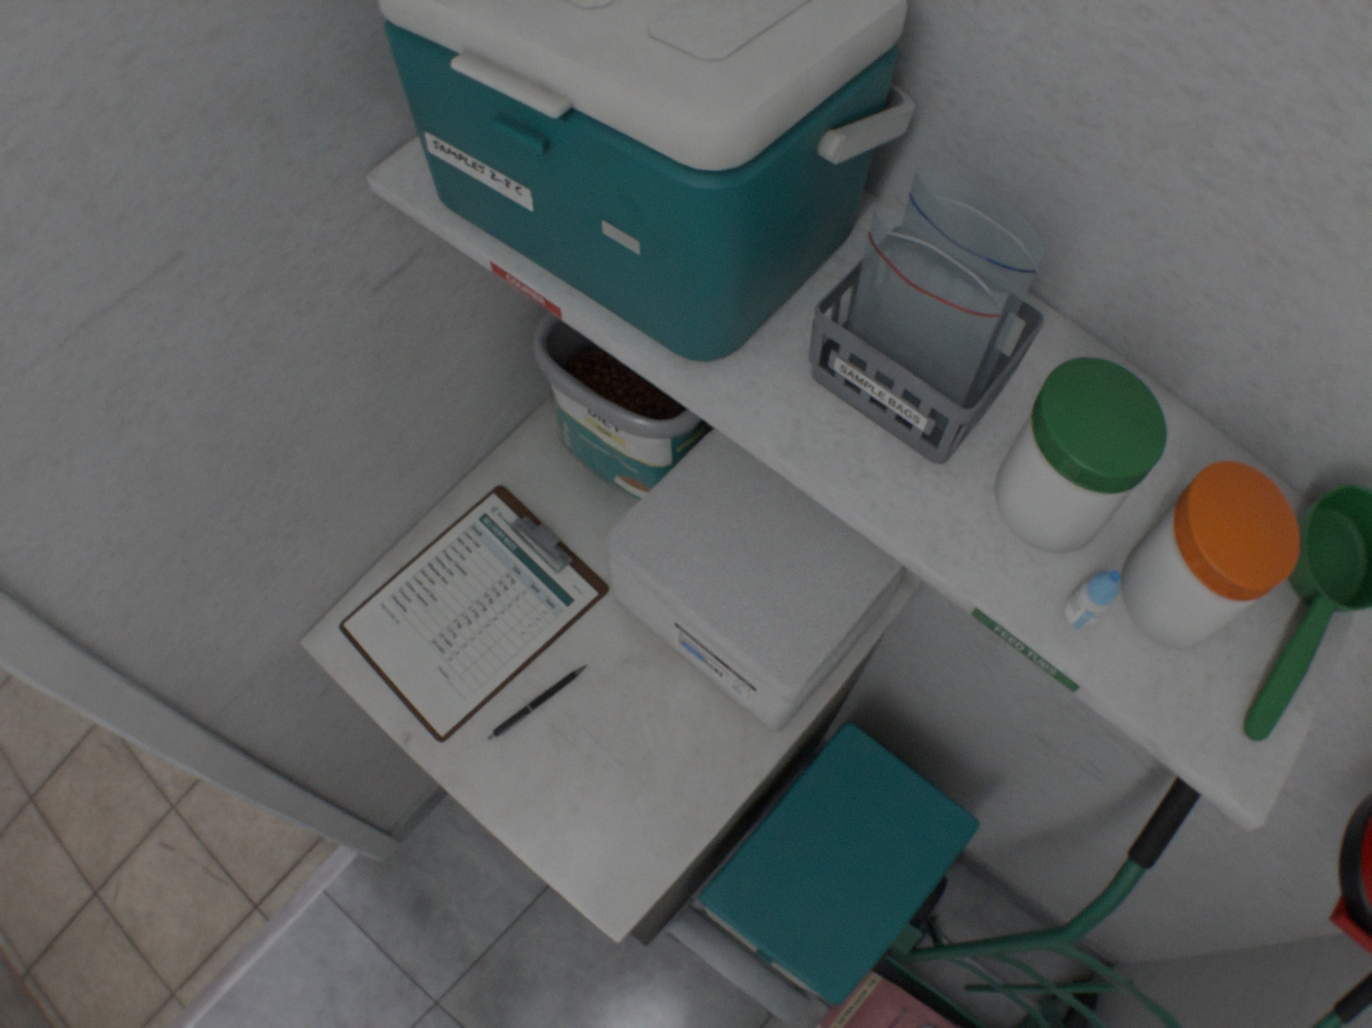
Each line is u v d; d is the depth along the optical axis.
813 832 1.295
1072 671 0.561
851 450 0.631
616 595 1.114
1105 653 0.566
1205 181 0.508
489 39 0.505
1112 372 0.532
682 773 1.052
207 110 0.585
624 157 0.514
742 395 0.650
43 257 0.541
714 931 1.562
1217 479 0.500
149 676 0.910
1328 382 0.534
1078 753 1.167
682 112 0.458
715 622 0.952
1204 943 1.294
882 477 0.622
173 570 0.856
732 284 0.581
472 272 0.973
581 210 0.591
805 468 0.625
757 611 0.957
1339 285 0.479
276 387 0.835
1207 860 1.107
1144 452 0.508
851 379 0.613
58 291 0.569
